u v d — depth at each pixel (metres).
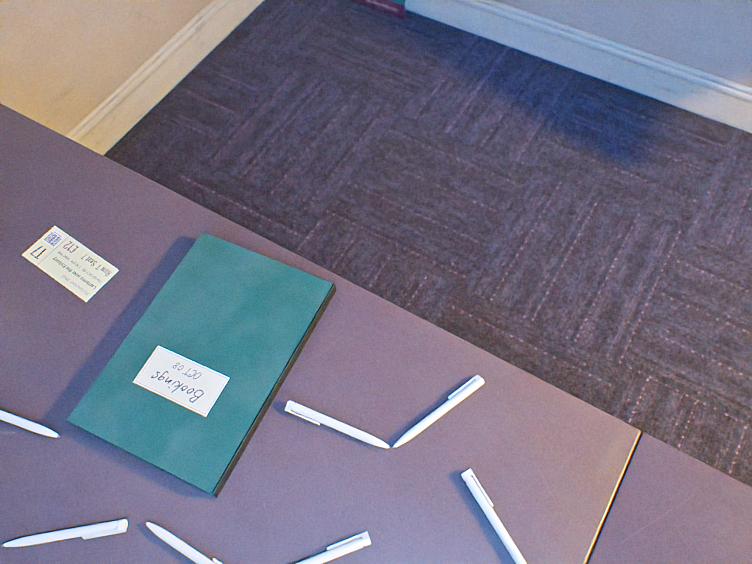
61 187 1.048
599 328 1.869
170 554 0.763
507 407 0.835
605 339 1.851
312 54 2.491
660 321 1.872
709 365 1.799
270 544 0.764
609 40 2.248
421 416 0.834
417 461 0.806
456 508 0.776
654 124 2.245
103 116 2.206
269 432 0.832
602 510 0.768
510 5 2.353
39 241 0.995
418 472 0.799
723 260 1.964
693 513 0.762
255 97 2.389
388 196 2.137
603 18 2.198
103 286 0.952
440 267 1.993
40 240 0.996
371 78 2.414
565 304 1.912
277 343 0.873
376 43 2.508
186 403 0.836
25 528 0.785
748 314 1.872
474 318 1.901
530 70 2.401
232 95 2.399
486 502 0.769
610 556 0.743
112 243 0.989
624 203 2.084
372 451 0.814
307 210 2.121
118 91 2.228
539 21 2.327
